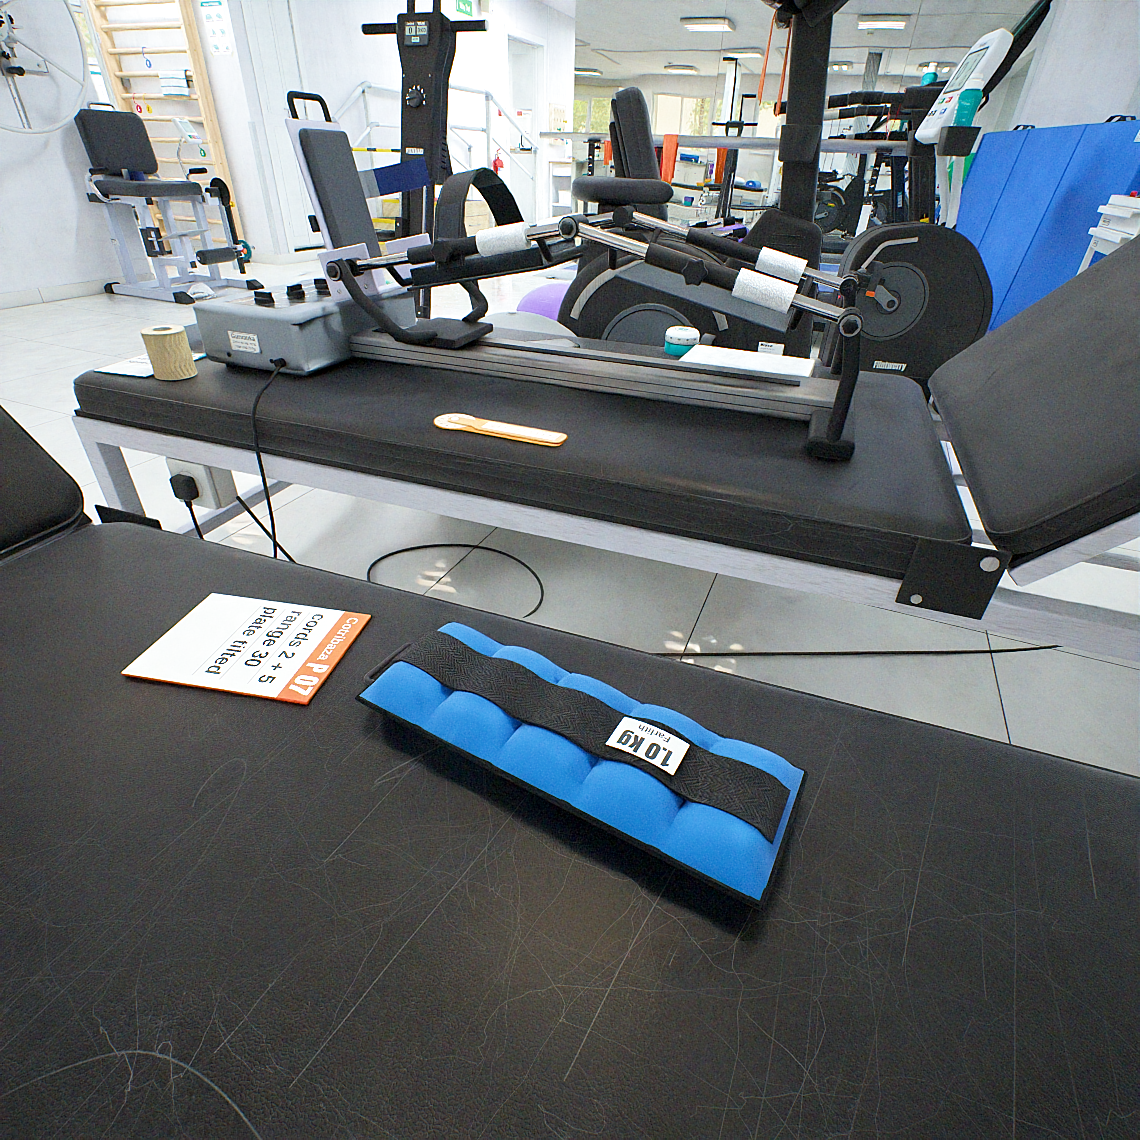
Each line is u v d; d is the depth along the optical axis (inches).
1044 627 28.07
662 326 74.21
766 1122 10.39
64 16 143.42
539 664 17.34
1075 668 51.61
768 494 30.26
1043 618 27.88
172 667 18.60
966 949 12.78
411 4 97.67
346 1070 10.79
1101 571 64.48
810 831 14.92
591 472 32.34
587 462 32.70
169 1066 10.74
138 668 18.51
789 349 71.83
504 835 14.62
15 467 25.21
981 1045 11.41
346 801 15.20
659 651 51.66
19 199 143.81
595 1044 11.24
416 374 44.52
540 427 36.61
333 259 40.20
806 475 32.08
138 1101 10.34
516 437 34.73
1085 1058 11.27
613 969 12.28
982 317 100.95
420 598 22.31
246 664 18.81
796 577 30.93
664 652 51.58
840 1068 11.04
